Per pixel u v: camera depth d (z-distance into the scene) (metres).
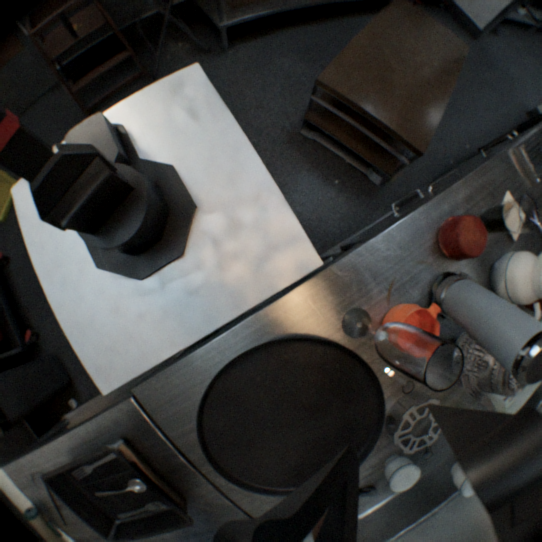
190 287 0.367
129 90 1.167
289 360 0.389
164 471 0.398
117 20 0.926
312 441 0.395
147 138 0.355
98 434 0.380
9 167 0.134
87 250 0.342
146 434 0.396
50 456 0.355
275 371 0.386
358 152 1.195
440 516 0.331
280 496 0.371
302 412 0.392
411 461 0.391
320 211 1.327
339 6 1.362
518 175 0.478
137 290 0.355
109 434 0.384
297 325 0.396
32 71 0.822
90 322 0.342
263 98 1.283
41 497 0.336
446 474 0.399
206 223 0.370
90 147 0.198
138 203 0.279
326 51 1.340
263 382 0.383
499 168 0.466
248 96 1.271
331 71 0.881
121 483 0.380
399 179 1.398
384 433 0.420
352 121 1.019
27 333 0.987
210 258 0.371
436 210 0.435
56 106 1.087
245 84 1.268
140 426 0.394
